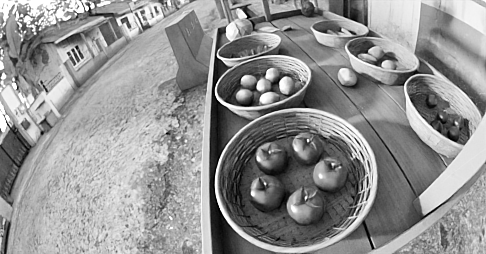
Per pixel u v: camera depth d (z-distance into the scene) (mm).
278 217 271
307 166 325
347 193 267
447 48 792
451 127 241
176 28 1539
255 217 280
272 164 302
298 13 1115
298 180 312
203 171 321
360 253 194
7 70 1991
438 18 756
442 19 718
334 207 258
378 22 1658
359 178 282
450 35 705
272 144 323
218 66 738
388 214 219
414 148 279
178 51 1706
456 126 245
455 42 679
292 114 363
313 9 996
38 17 2894
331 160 273
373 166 232
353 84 439
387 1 1335
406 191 231
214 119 458
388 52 523
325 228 238
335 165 266
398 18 1303
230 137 430
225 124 467
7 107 1907
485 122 70
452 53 754
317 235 234
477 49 473
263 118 361
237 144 345
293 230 249
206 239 229
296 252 181
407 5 1087
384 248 157
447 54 815
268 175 289
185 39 1636
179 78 1915
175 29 1544
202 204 273
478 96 580
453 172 123
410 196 222
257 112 406
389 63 427
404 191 233
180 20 1604
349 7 1860
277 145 321
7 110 1930
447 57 826
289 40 783
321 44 691
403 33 1329
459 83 767
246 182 332
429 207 166
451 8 570
